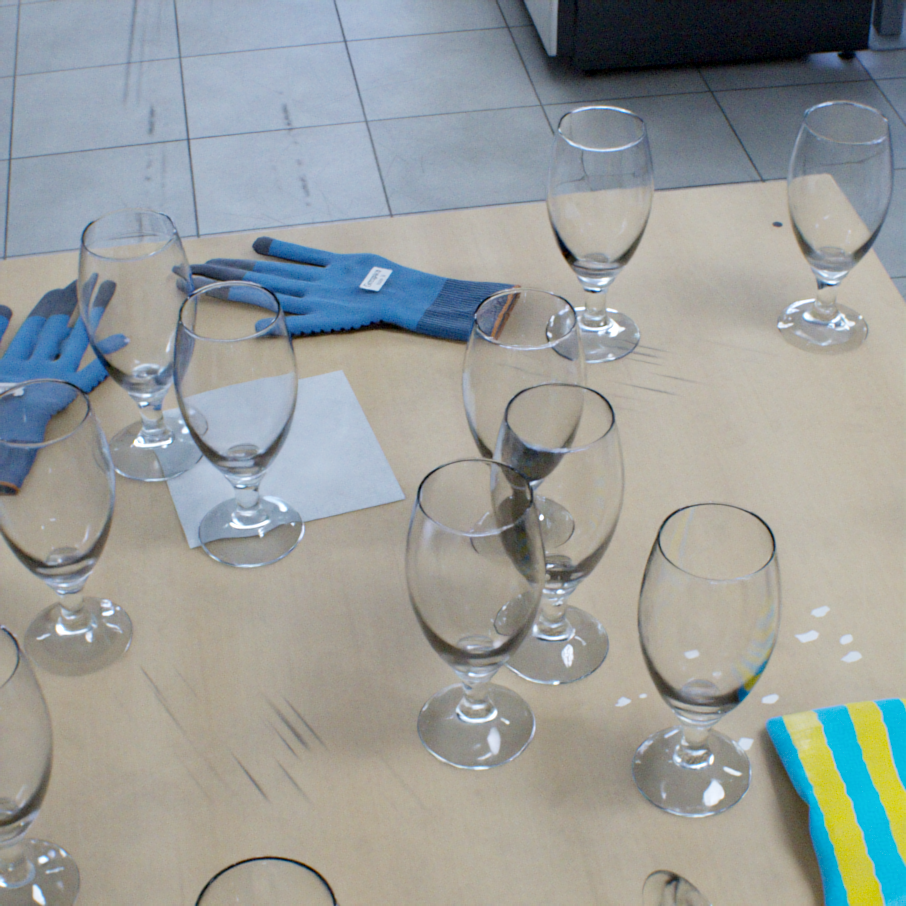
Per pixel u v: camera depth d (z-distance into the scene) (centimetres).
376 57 367.2
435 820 109.5
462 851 107.7
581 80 359.4
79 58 369.2
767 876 106.0
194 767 112.6
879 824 105.8
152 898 105.0
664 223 159.0
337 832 108.8
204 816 109.7
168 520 130.1
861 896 102.5
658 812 109.8
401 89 356.9
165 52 370.3
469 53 368.2
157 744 114.1
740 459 134.8
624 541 128.1
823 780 107.6
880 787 108.0
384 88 357.3
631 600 123.7
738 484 132.7
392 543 128.1
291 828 109.0
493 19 379.8
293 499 131.5
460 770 112.5
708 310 149.1
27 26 381.1
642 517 130.0
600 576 125.5
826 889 103.4
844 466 134.1
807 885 105.4
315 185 329.9
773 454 135.2
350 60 366.3
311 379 142.2
